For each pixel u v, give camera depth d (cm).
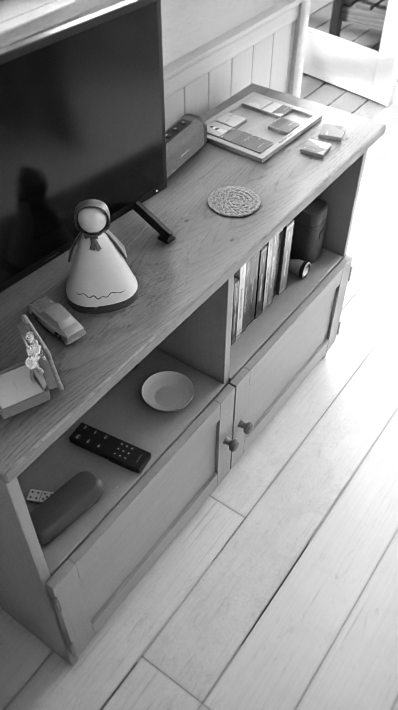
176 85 143.0
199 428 134.6
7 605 140.9
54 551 115.1
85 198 105.9
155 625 144.9
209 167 134.5
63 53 89.4
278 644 142.3
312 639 143.0
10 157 90.6
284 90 185.4
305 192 128.4
